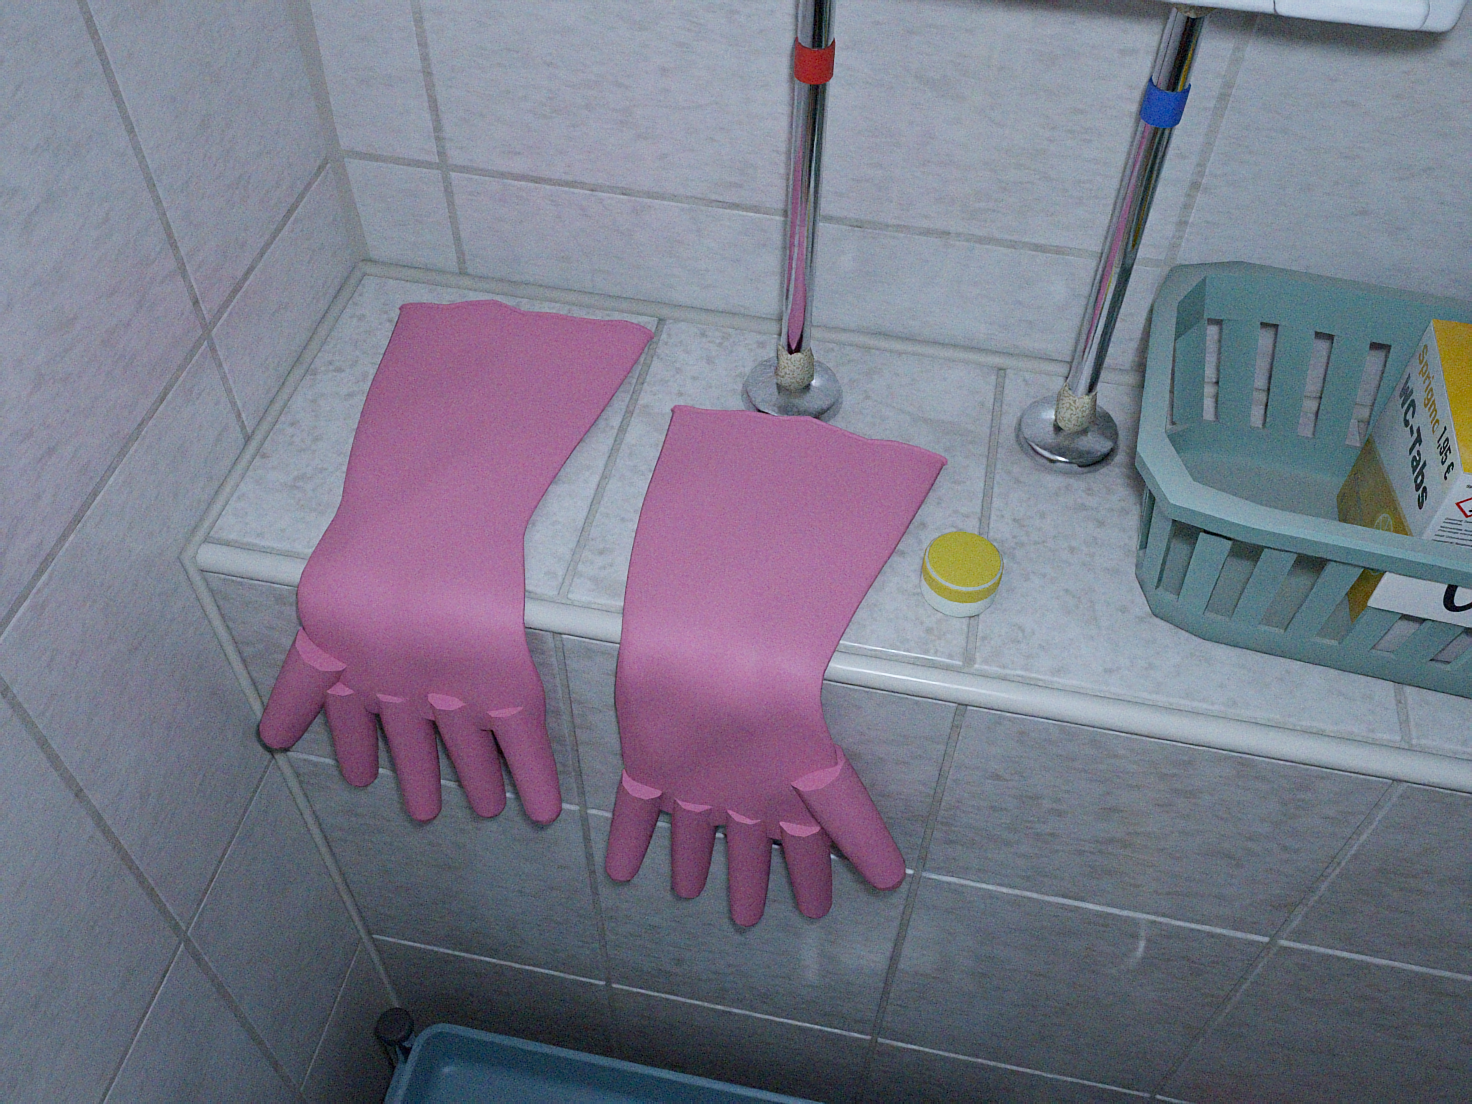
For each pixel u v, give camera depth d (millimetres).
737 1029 767
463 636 489
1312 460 534
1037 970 631
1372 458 493
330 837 677
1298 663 482
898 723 497
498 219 584
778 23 489
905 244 551
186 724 530
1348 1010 599
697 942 685
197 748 542
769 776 506
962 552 489
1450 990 566
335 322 592
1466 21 440
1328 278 489
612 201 564
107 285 434
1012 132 503
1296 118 477
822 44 438
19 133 382
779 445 531
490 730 545
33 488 413
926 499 531
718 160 539
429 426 541
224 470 527
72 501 434
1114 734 475
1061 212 525
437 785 571
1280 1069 660
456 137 556
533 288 603
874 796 540
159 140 449
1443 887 507
